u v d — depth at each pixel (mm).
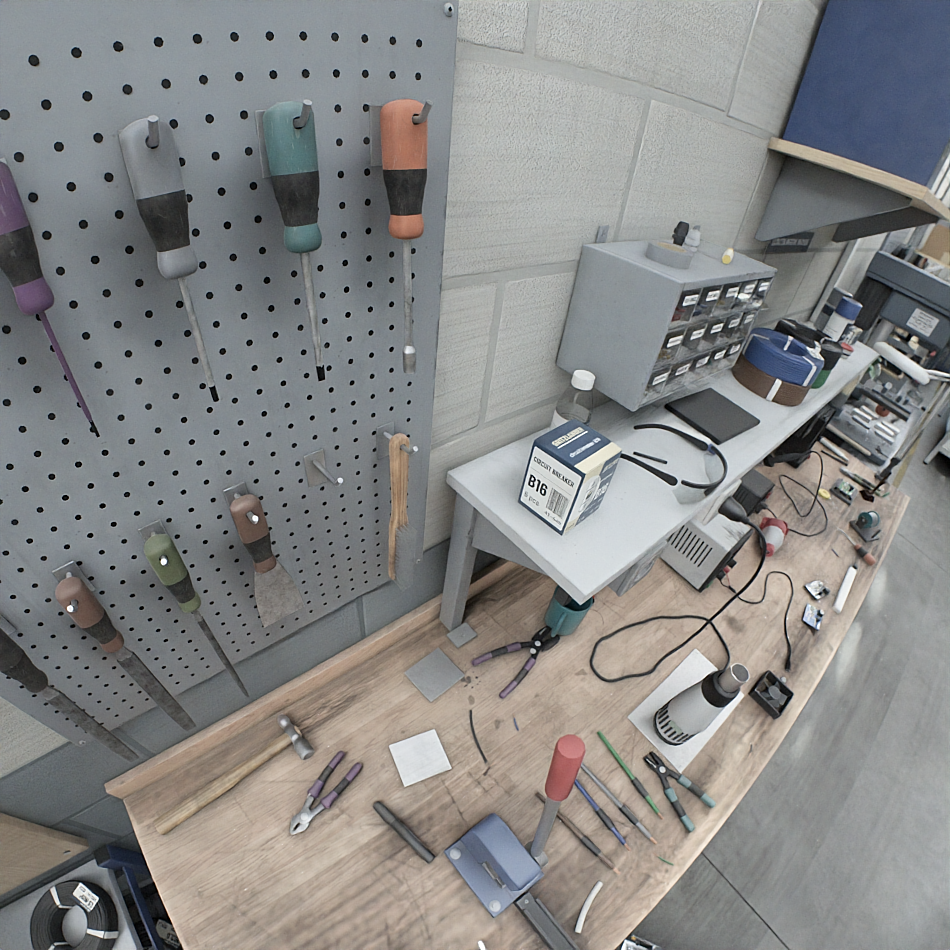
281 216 314
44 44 159
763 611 1017
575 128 399
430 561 856
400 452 532
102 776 687
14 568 368
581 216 496
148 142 200
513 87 336
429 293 446
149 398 354
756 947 1198
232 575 557
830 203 607
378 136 303
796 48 444
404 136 278
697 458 738
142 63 194
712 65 410
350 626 845
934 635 1983
